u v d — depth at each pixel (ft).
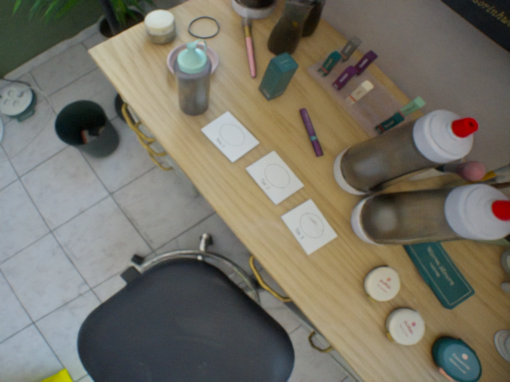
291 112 1.937
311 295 1.609
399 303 1.585
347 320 1.562
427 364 1.485
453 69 1.566
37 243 4.082
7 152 4.482
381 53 1.957
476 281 1.619
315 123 1.917
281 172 1.797
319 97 1.972
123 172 4.412
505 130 1.524
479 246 1.682
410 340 1.470
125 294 1.876
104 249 4.085
